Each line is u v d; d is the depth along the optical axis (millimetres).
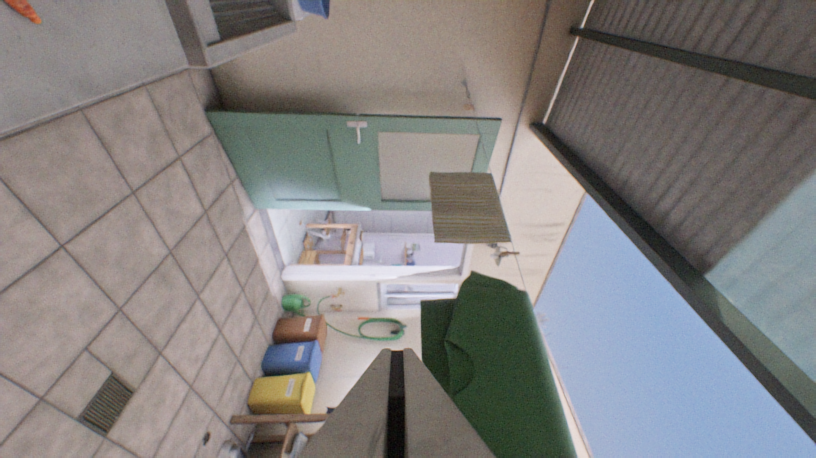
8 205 1019
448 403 65
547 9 1938
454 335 915
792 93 874
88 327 1287
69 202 1207
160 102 1661
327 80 2169
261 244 2897
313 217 4642
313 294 3608
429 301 1047
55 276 1161
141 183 1544
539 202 2896
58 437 1177
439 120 2120
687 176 1243
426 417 59
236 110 2053
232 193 2385
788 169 931
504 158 2596
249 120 2083
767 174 983
